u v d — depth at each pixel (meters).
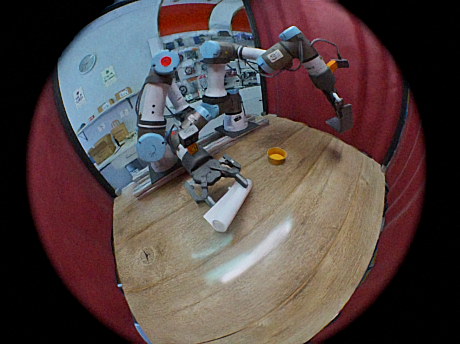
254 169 0.457
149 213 0.384
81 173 0.277
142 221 0.360
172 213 0.374
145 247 0.284
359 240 0.162
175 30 0.865
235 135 0.580
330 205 0.278
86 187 0.285
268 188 0.382
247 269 0.220
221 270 0.227
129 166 1.306
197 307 0.152
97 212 0.297
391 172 0.189
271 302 0.143
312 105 0.542
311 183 0.355
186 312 0.138
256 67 1.867
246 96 1.650
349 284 0.090
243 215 0.332
